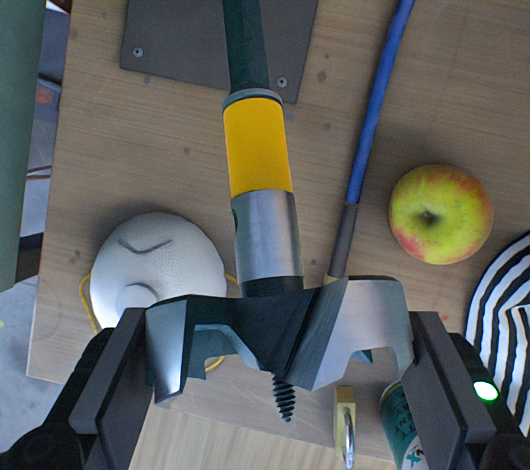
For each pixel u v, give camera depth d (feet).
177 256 1.117
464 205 0.961
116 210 1.245
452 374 0.297
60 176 1.241
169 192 1.226
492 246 1.186
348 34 1.127
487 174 1.158
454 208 0.966
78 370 0.323
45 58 3.463
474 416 0.267
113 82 1.189
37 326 1.320
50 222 1.265
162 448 1.817
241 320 0.341
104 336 0.353
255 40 0.402
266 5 1.110
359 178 1.142
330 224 1.208
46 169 4.274
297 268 0.350
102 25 1.167
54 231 1.268
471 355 0.330
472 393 0.282
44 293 1.301
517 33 1.098
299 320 0.327
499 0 1.089
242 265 0.352
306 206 1.205
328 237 1.214
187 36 1.135
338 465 1.772
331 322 0.267
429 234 1.002
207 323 0.303
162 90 1.183
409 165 1.168
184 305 0.277
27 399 4.693
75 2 1.162
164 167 1.216
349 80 1.145
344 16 1.121
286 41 1.120
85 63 1.186
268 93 0.380
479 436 0.262
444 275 1.208
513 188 1.159
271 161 0.364
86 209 1.251
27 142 1.349
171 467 1.828
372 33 1.122
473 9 1.097
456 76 1.124
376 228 1.201
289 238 0.352
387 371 1.264
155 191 1.228
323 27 1.128
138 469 1.841
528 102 1.122
